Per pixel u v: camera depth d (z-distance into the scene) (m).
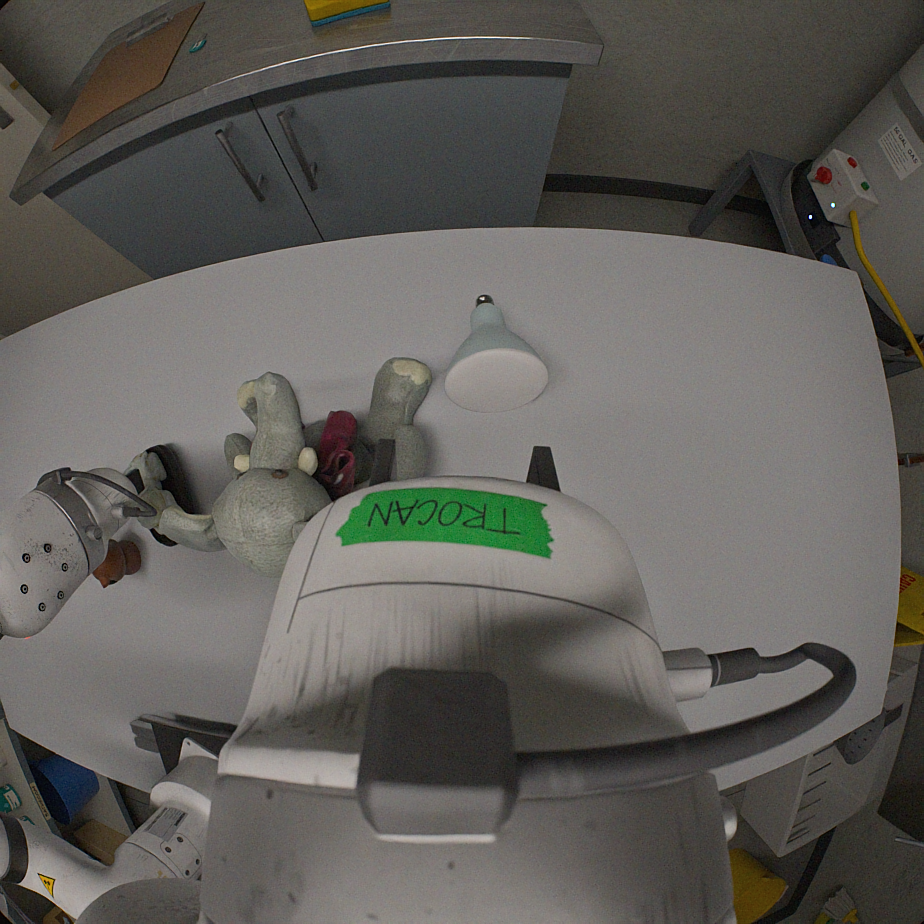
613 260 0.493
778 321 0.489
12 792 0.536
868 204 0.520
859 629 0.447
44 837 0.149
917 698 0.795
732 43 0.575
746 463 0.470
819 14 0.368
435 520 0.068
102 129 0.327
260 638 0.447
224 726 0.434
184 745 0.382
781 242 1.280
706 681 0.069
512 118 0.504
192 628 0.446
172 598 0.450
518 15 0.339
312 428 0.398
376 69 0.394
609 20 0.595
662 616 0.452
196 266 0.770
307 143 0.510
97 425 0.470
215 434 0.469
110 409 0.472
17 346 0.483
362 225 0.750
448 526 0.067
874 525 0.462
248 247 0.751
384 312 0.484
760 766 0.429
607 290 0.489
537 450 0.107
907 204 0.436
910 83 0.269
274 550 0.277
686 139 0.975
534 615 0.057
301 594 0.064
